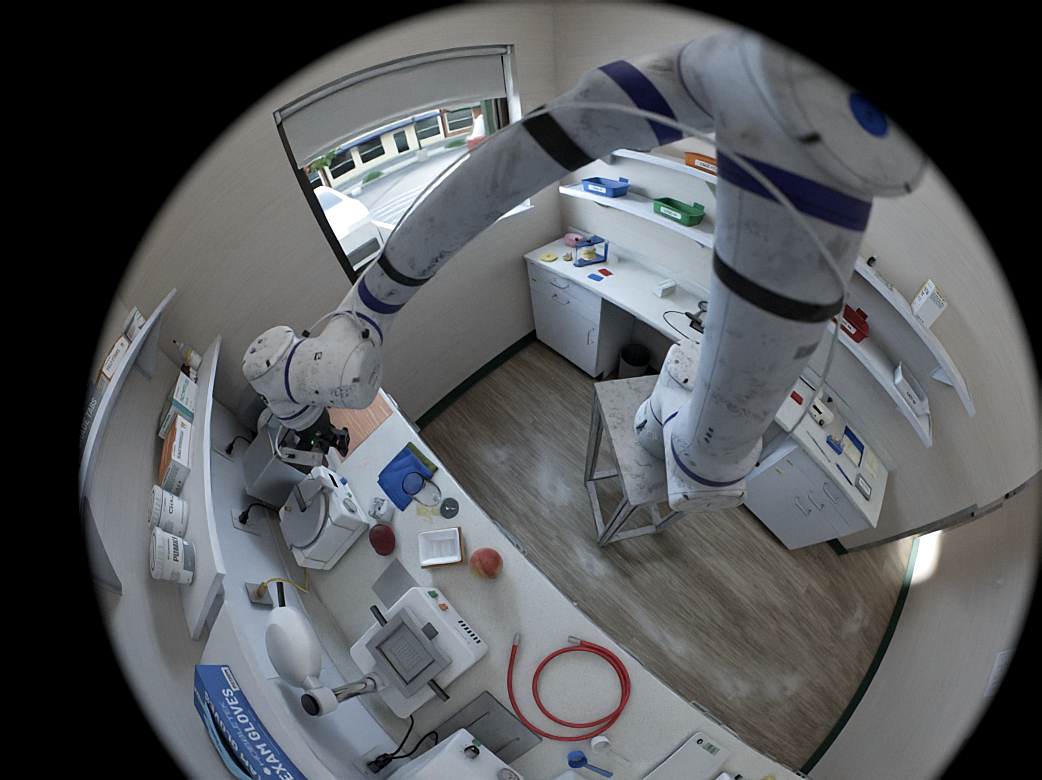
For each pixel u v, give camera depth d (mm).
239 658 182
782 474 1180
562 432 1872
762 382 236
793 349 187
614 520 1044
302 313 790
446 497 802
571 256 1324
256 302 575
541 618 690
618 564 1591
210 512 265
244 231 327
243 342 623
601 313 1387
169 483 232
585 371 1908
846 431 965
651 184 881
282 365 272
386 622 553
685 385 545
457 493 806
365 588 711
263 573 520
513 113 652
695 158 552
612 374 2023
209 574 219
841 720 1015
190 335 367
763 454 1484
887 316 537
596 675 635
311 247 620
